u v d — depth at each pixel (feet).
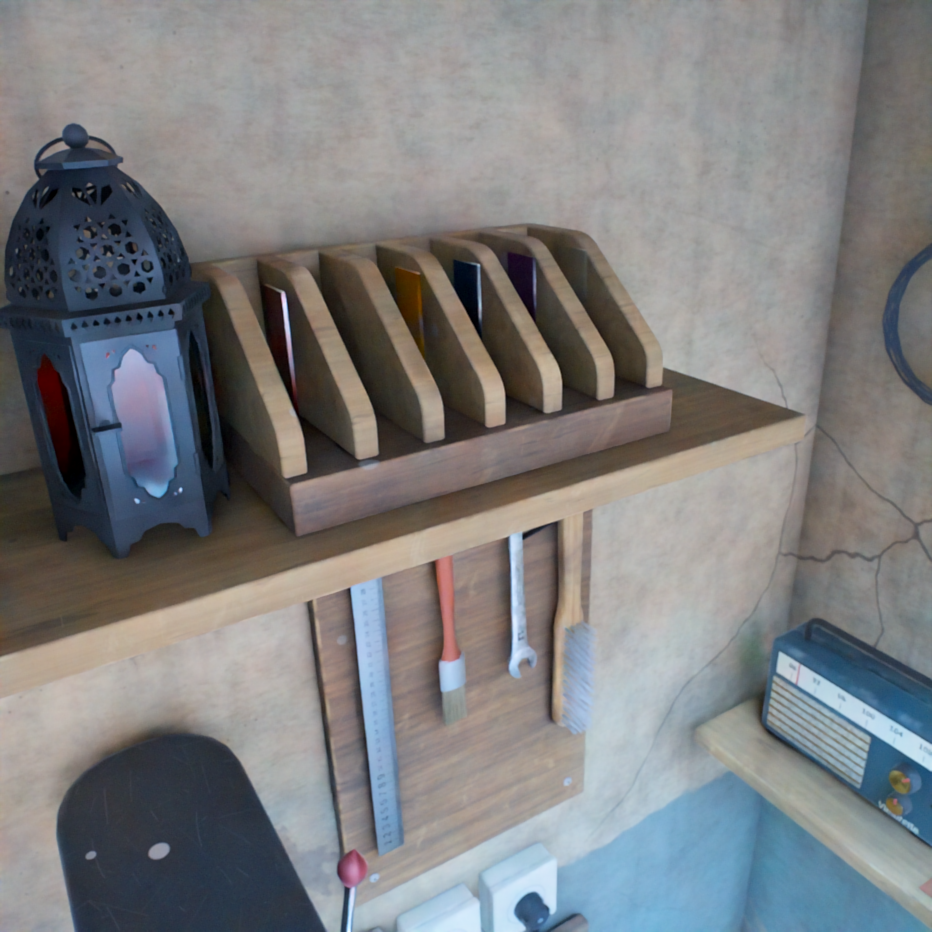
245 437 1.560
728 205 2.542
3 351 1.645
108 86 1.593
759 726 3.114
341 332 1.752
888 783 2.641
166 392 1.317
